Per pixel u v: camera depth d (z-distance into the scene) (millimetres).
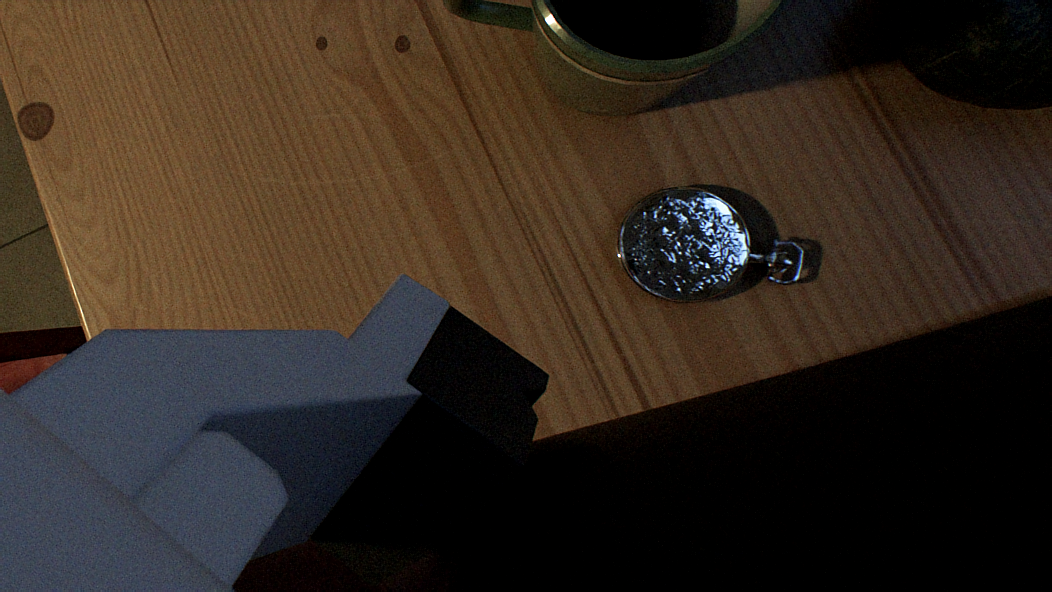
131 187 410
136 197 409
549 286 338
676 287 313
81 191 420
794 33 315
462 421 54
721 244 309
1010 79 261
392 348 58
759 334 310
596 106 314
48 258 1270
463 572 55
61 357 999
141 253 405
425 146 361
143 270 404
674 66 239
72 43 430
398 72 368
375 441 56
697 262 311
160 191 404
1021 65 256
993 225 288
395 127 366
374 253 364
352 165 371
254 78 392
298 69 385
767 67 317
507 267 344
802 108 312
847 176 305
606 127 335
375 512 60
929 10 271
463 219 352
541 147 344
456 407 55
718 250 309
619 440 52
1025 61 255
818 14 313
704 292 310
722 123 321
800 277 307
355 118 373
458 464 55
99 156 418
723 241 309
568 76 288
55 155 428
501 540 53
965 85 270
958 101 295
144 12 417
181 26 408
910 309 295
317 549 73
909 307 295
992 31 257
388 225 363
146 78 413
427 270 356
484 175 351
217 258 391
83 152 422
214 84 399
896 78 302
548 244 339
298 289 375
